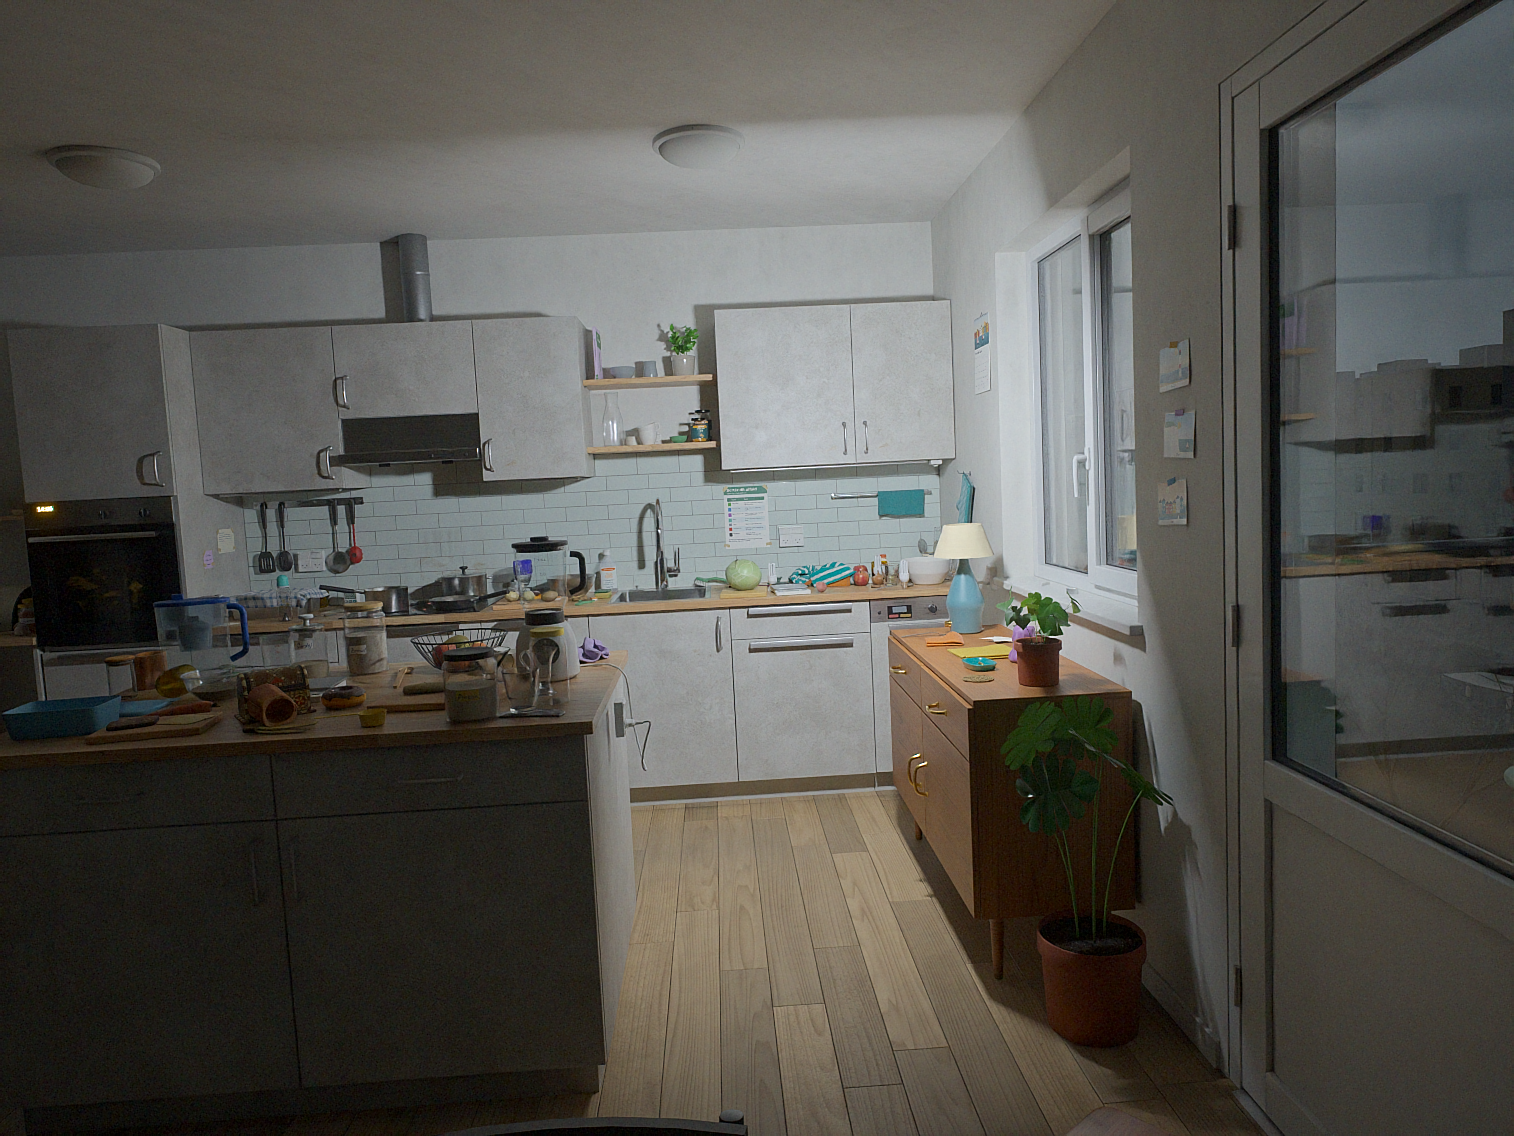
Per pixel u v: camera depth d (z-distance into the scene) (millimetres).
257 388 4260
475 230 4445
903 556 4797
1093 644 2914
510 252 4605
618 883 2640
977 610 3594
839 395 4380
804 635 4227
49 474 4026
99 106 2872
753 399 4364
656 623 4193
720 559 4756
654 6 2433
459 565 4700
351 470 4409
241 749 2115
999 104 3208
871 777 4365
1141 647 2582
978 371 3975
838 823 3990
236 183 3627
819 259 4674
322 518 4652
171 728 2193
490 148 3387
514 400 4315
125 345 4000
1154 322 2409
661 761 4242
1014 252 3693
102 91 2770
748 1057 2411
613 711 2735
